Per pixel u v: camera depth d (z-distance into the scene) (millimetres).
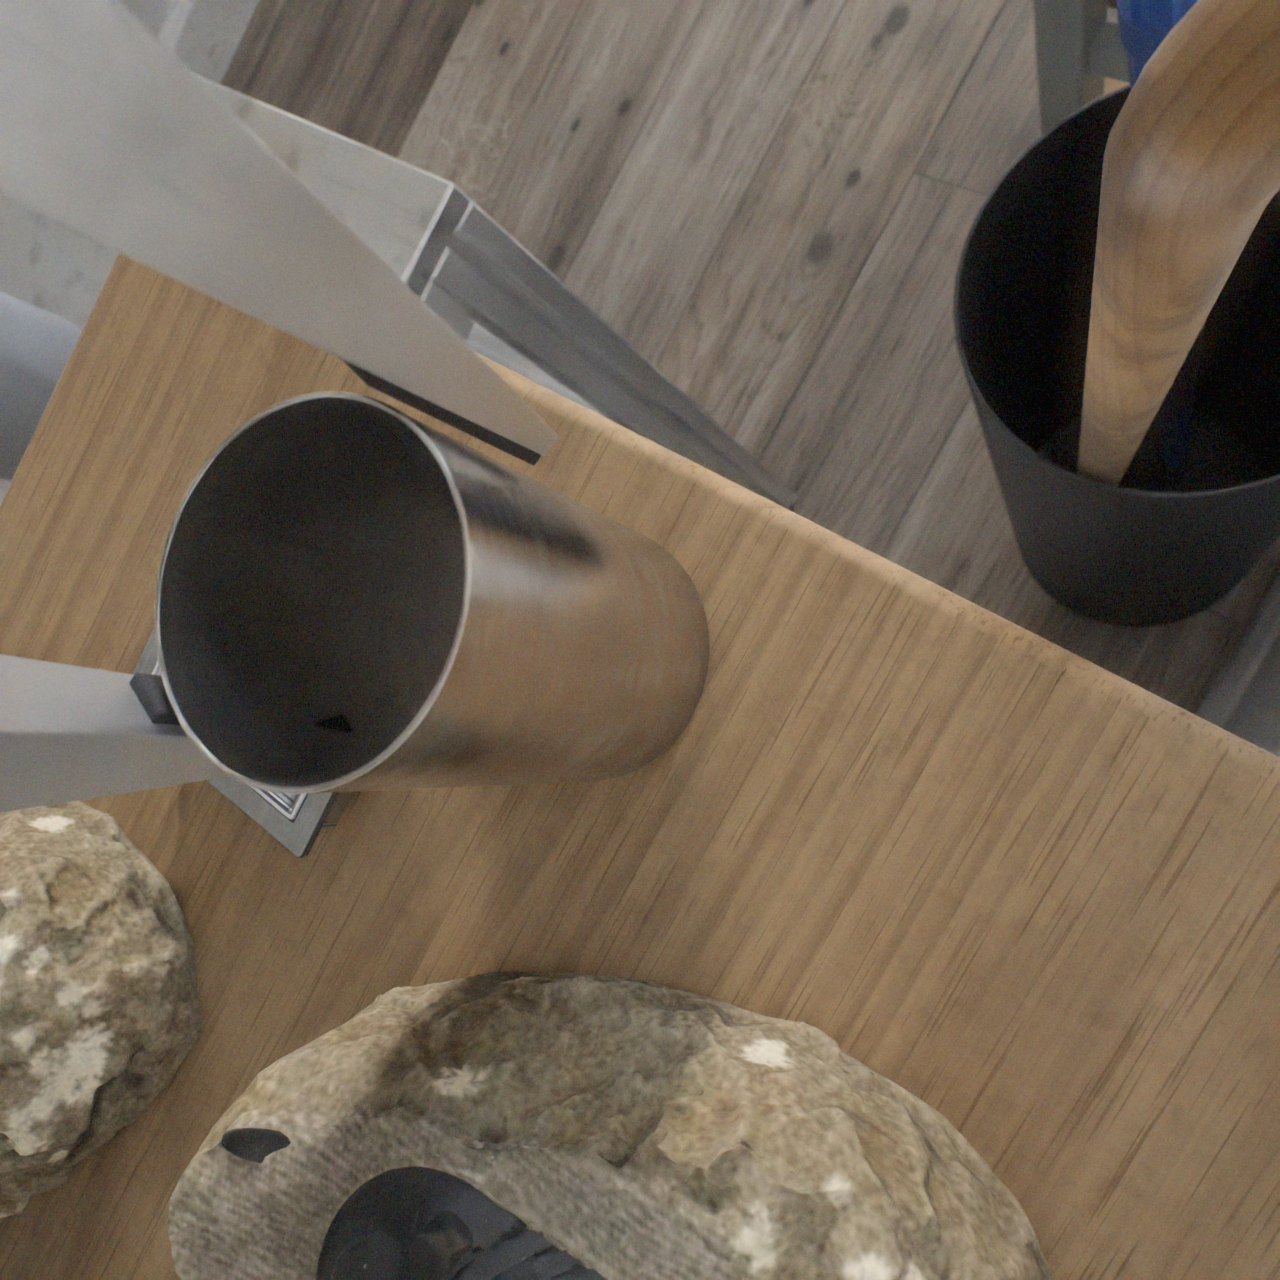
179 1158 213
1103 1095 146
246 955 213
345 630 160
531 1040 157
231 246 90
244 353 236
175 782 130
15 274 572
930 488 961
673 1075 149
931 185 999
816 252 1040
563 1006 164
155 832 228
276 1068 159
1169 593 696
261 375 233
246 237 91
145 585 239
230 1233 145
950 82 1005
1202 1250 139
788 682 173
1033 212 541
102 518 248
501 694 120
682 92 1129
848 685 169
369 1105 150
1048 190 530
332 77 1353
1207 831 145
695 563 183
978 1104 153
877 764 165
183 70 79
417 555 171
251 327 236
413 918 197
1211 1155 140
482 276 496
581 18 1199
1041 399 805
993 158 978
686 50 1134
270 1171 146
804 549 175
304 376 227
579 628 133
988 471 942
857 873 164
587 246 1154
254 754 127
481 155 1233
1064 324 702
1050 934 152
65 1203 224
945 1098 155
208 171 85
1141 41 399
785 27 1088
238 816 218
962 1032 155
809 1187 130
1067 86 727
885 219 1014
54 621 250
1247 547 586
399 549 166
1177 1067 143
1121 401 266
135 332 252
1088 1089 147
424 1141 143
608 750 159
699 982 172
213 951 216
